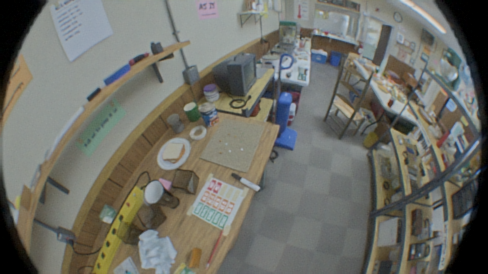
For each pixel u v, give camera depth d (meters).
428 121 0.425
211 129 0.734
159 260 0.313
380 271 0.418
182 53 0.670
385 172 1.071
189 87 0.847
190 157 0.632
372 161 1.234
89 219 0.340
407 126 1.016
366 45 3.759
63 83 0.180
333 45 2.981
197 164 0.604
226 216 0.449
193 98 0.923
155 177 0.580
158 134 0.729
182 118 0.834
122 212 0.428
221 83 0.915
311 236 1.003
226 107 0.876
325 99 2.223
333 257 0.816
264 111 1.386
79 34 0.151
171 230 0.423
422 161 0.622
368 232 0.848
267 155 0.592
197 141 0.691
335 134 1.699
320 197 1.225
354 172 1.309
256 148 0.616
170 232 0.418
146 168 0.618
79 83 0.249
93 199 0.376
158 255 0.333
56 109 0.180
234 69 0.766
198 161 0.613
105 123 0.413
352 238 0.874
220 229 0.422
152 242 0.376
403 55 1.609
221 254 0.365
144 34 0.423
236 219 0.440
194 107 0.724
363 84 2.586
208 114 0.676
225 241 0.393
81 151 0.320
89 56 0.243
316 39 3.116
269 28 1.883
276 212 1.211
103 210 0.407
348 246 0.837
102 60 0.305
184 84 0.797
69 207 0.244
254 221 1.184
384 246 0.551
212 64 0.976
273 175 1.464
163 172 0.594
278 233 1.081
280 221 1.150
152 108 0.642
